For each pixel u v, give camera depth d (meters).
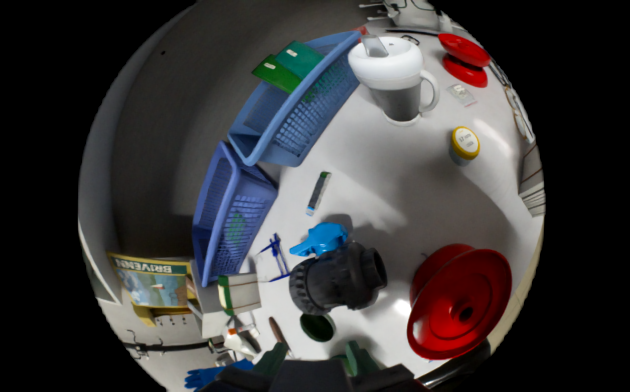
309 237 0.175
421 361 0.071
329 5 0.124
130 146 0.123
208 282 0.275
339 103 0.210
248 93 0.271
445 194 0.117
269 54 0.220
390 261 0.146
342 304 0.117
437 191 0.124
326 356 0.156
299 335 0.196
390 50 0.067
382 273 0.129
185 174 0.285
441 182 0.121
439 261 0.096
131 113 0.083
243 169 0.216
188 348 0.305
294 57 0.207
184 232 0.362
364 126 0.191
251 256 0.305
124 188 0.146
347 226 0.187
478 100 0.066
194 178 0.310
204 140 0.275
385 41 0.068
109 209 0.102
